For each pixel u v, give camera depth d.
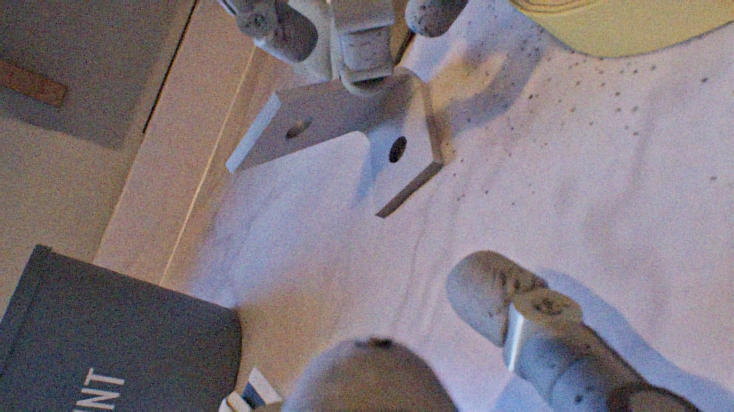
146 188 0.595
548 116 0.173
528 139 0.177
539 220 0.160
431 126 0.225
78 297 0.288
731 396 0.104
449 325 0.178
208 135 0.616
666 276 0.122
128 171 0.607
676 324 0.117
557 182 0.160
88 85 0.580
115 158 0.600
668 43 0.140
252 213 0.411
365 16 0.128
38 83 0.537
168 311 0.317
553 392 0.091
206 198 0.570
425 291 0.195
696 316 0.114
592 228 0.144
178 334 0.310
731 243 0.113
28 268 0.281
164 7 0.603
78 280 0.296
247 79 0.604
